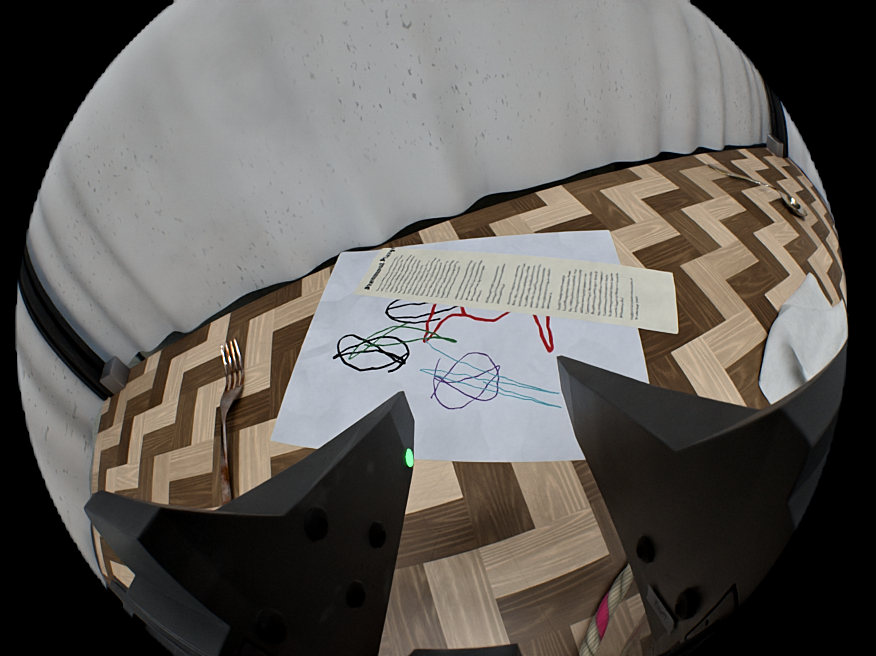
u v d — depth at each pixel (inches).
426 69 10.35
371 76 10.40
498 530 7.31
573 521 6.94
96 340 13.94
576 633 5.13
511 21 9.37
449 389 10.01
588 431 2.77
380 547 2.56
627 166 19.38
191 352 14.50
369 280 13.75
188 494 9.70
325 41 8.87
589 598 5.63
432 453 8.96
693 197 12.38
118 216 10.30
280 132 10.99
